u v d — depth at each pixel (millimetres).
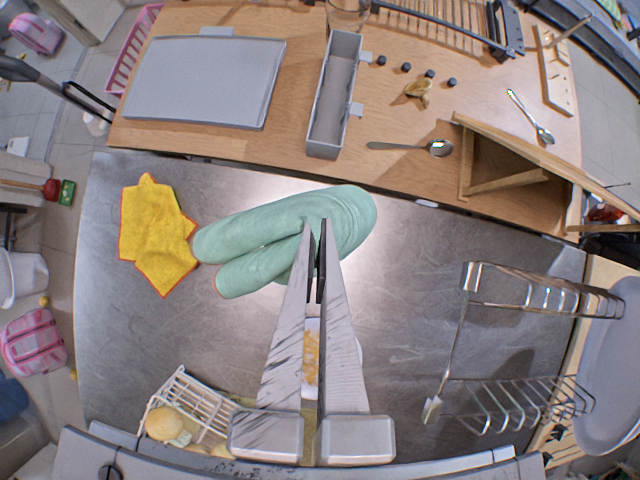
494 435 580
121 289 523
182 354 534
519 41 540
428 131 589
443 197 594
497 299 566
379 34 577
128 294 525
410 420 563
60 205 1259
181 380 520
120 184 518
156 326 530
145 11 836
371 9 545
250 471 57
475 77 593
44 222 1253
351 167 582
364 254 548
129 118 540
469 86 592
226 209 532
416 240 552
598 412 248
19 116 1205
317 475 58
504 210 603
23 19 777
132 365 528
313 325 535
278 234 149
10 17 910
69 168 1256
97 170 513
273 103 570
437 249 555
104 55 1243
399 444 564
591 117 1426
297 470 59
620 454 1610
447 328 561
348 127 580
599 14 960
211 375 538
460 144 594
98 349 522
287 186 537
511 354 573
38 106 1218
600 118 1433
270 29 564
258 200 535
